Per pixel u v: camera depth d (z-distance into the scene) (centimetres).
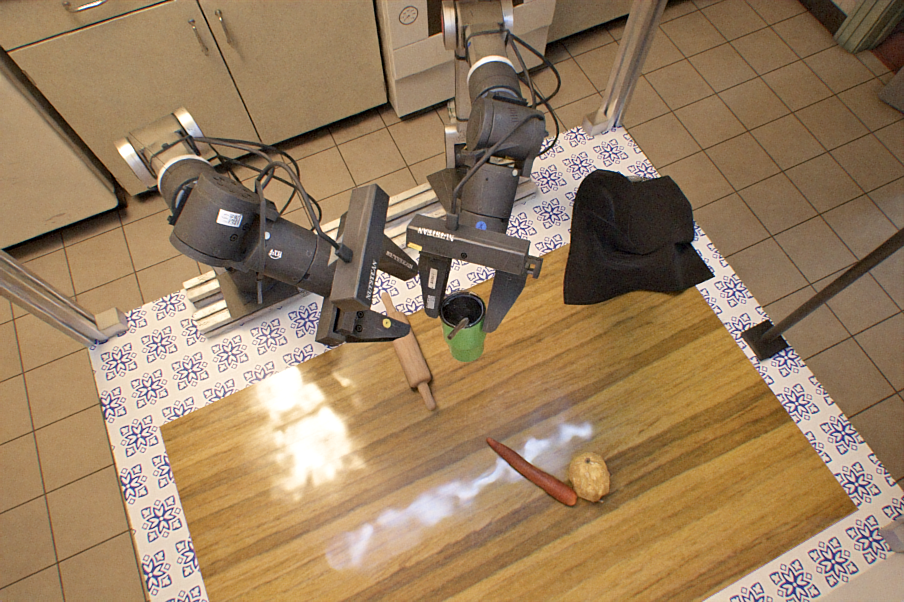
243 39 173.1
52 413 183.2
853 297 194.6
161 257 204.8
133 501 100.2
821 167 215.5
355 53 194.9
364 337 61.3
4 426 181.8
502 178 63.7
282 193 214.7
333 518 98.6
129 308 197.2
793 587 93.4
